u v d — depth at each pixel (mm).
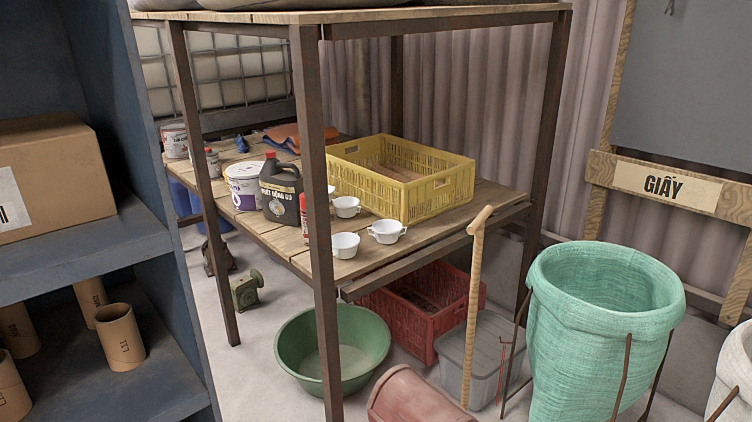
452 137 2585
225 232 3592
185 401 688
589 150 1888
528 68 2127
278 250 1659
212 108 3164
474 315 1599
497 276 2618
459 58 2399
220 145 2881
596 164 1882
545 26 1988
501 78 2255
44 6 755
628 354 1421
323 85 3453
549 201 2238
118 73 559
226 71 3104
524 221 2388
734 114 1477
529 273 1682
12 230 563
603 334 1445
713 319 1804
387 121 3006
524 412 1979
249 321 2591
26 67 765
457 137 2578
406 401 1456
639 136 1723
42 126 618
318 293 1378
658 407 1984
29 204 566
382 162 2389
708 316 1824
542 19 1641
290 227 1812
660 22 1563
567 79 1992
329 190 2050
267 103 3344
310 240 1317
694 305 1782
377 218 1868
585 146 2021
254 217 1904
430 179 1770
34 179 561
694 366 1898
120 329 718
